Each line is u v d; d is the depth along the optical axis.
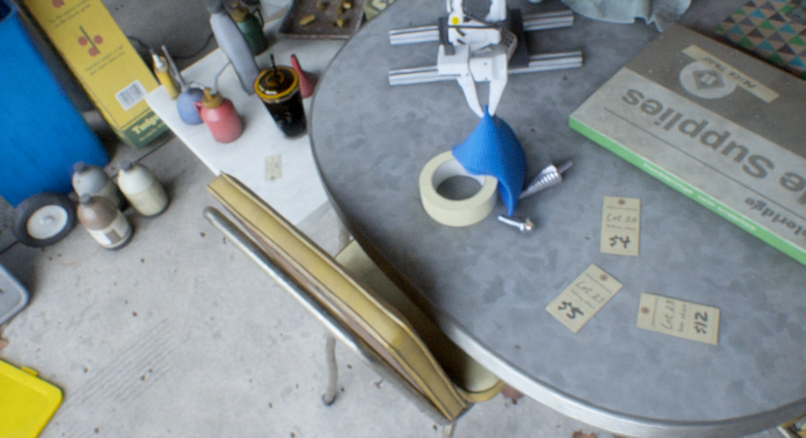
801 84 1.029
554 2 1.260
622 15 1.211
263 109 1.649
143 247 2.028
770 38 1.129
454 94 1.158
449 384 1.021
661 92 1.058
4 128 1.917
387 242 1.002
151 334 1.851
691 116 1.022
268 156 1.556
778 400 0.798
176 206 2.103
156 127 2.201
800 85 1.028
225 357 1.780
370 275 1.325
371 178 1.077
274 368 1.742
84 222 1.925
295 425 1.648
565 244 0.959
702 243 0.931
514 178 0.981
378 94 1.183
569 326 0.886
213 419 1.685
